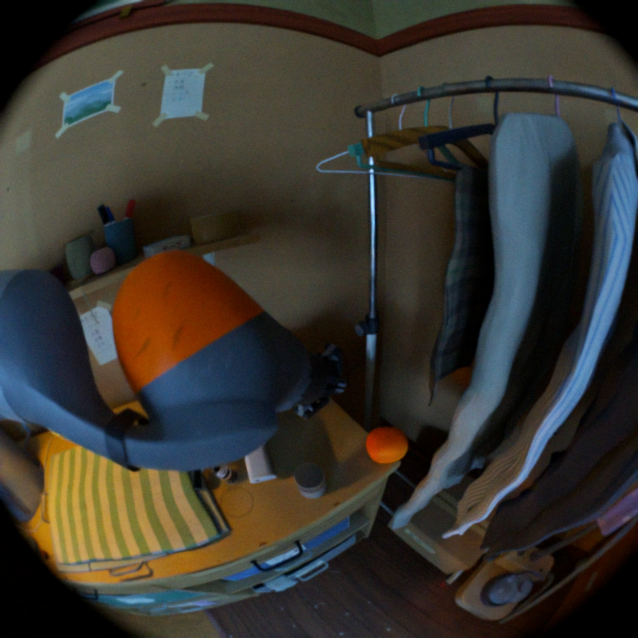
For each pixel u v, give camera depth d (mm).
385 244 936
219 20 271
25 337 62
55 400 71
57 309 99
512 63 294
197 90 372
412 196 768
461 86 264
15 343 54
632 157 81
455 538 483
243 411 137
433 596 424
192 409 121
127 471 307
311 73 512
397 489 966
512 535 208
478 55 351
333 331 923
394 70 584
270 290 712
